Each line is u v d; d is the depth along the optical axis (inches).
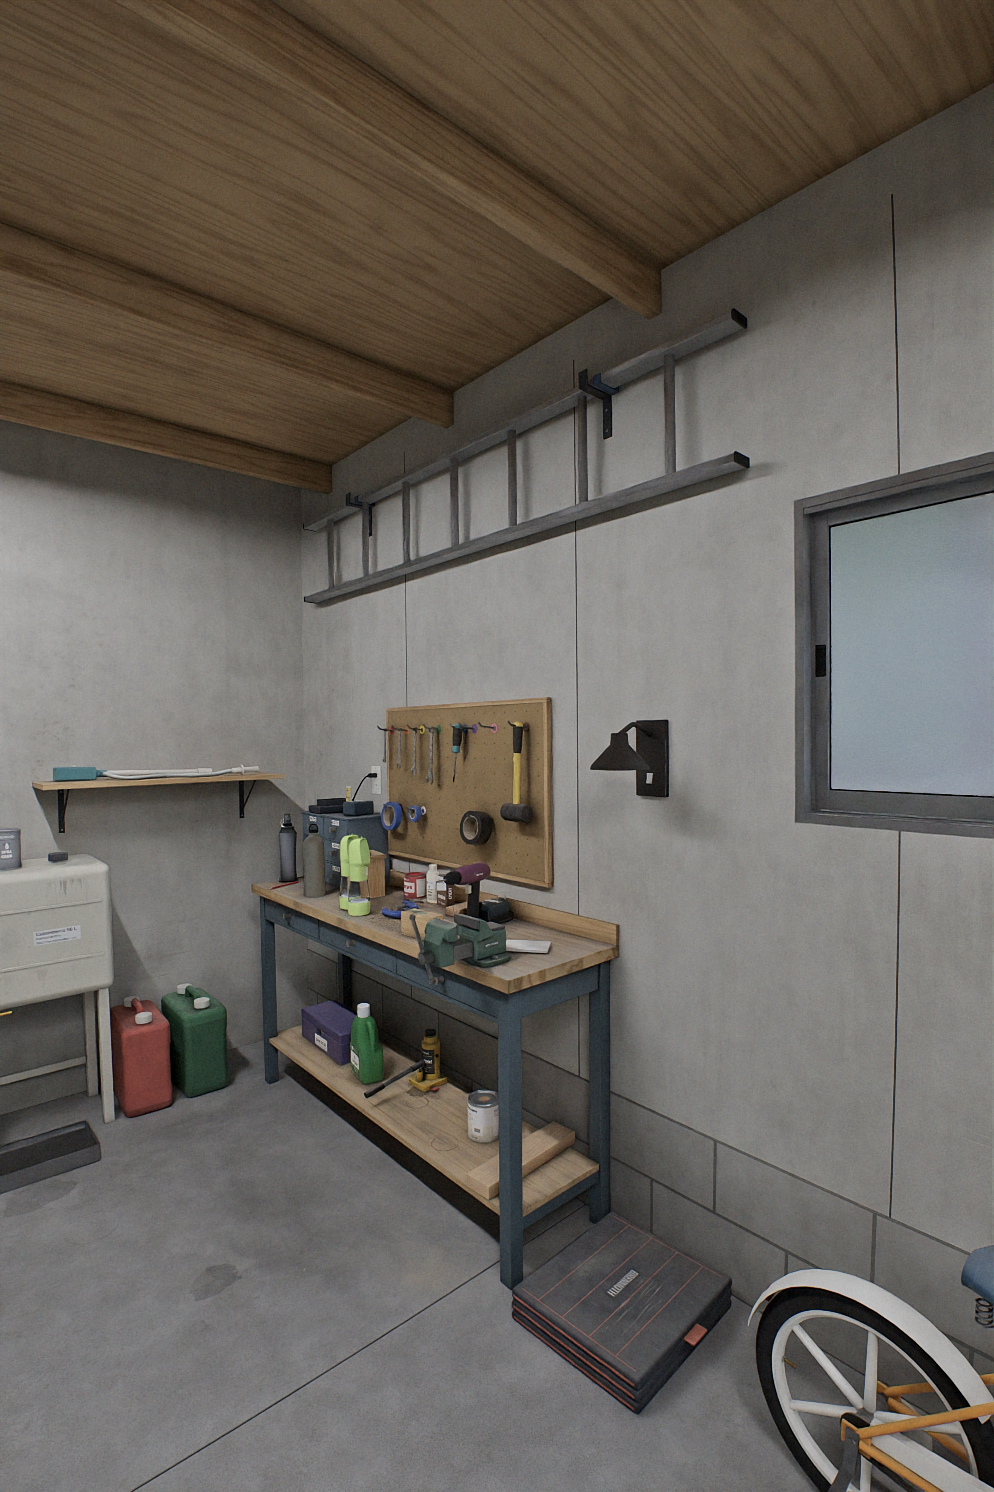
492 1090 97.85
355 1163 94.00
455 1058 104.03
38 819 108.75
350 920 92.55
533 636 89.81
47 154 56.79
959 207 52.91
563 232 63.72
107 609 114.85
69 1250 76.84
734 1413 57.25
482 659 97.41
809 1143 64.23
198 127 54.86
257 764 132.28
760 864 67.43
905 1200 57.97
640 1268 70.05
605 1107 80.93
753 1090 68.42
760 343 65.78
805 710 64.02
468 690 99.86
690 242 69.43
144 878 119.26
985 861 53.33
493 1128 85.47
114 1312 68.26
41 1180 89.49
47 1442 54.52
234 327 79.54
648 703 76.78
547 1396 59.32
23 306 77.62
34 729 108.24
